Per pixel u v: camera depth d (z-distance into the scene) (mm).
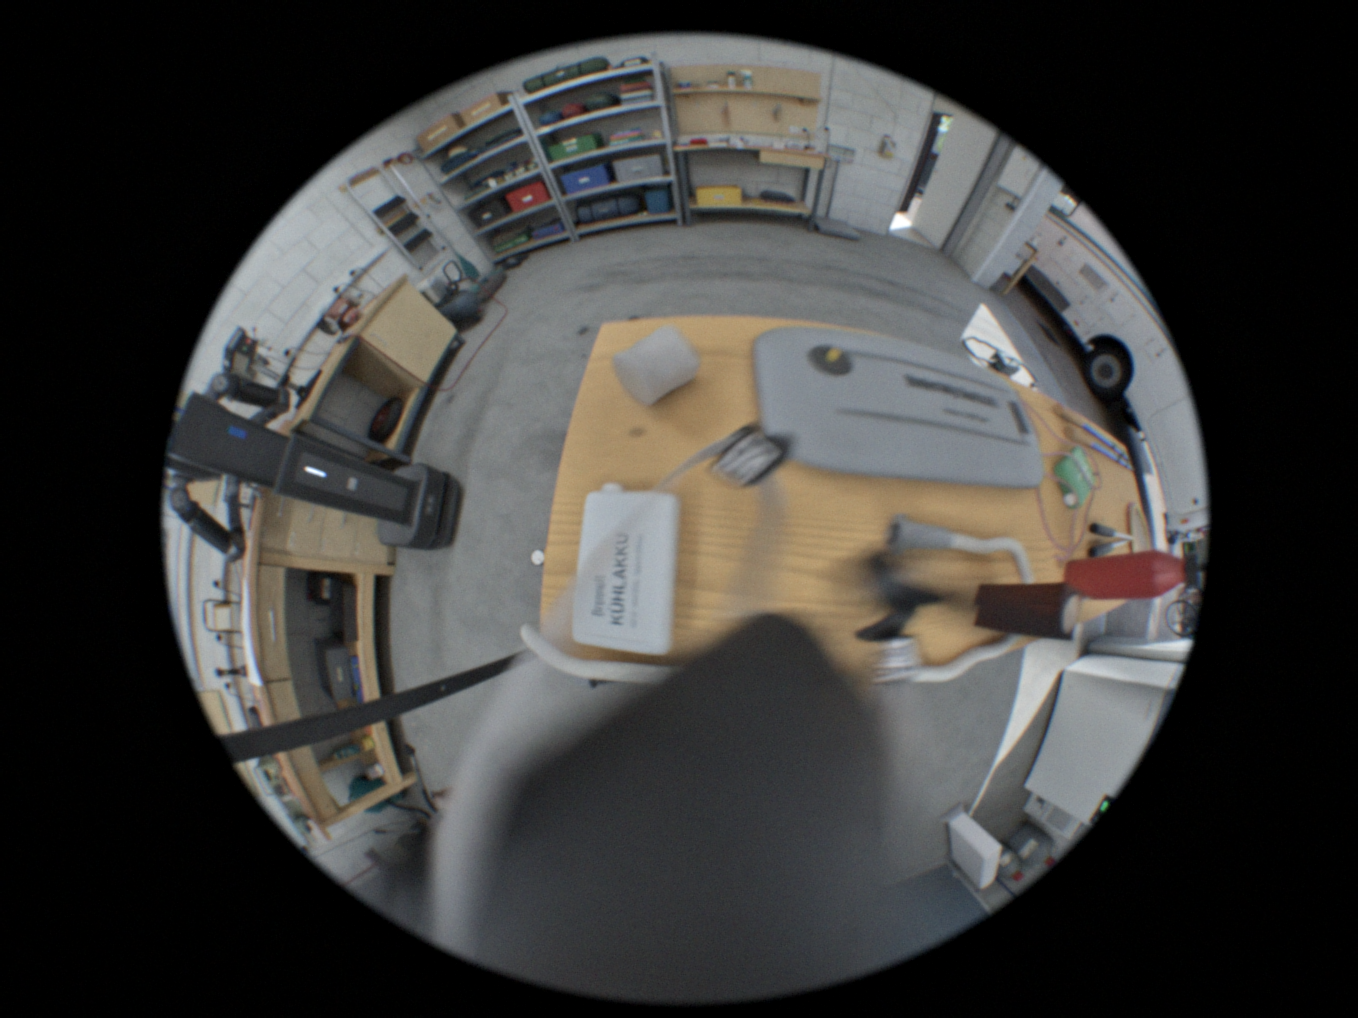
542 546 1082
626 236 1675
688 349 245
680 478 279
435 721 936
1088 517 196
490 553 1101
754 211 1654
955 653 207
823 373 257
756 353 283
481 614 1045
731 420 288
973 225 839
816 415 247
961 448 225
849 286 1289
